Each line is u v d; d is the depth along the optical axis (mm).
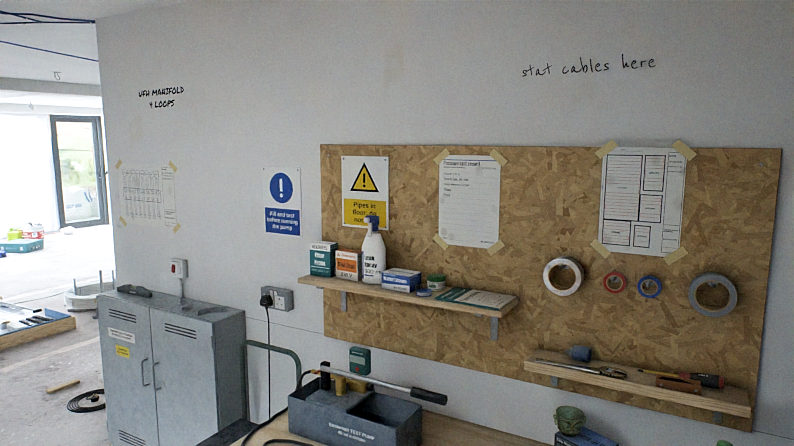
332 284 1841
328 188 2009
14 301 5864
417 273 1768
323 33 1952
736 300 1350
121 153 2627
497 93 1663
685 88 1413
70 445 3125
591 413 1650
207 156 2333
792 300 1358
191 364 2284
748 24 1328
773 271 1370
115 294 2572
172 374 2358
